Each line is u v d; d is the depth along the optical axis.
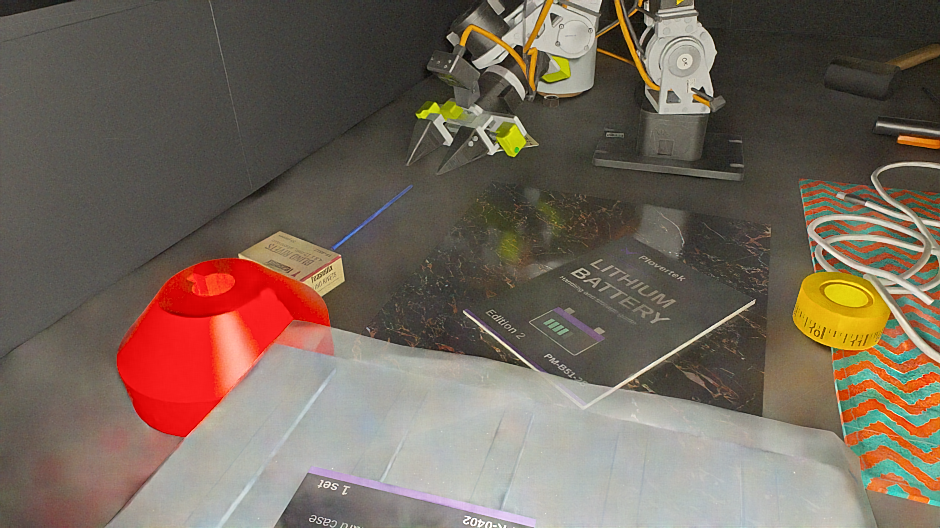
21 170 0.519
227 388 0.437
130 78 0.596
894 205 0.697
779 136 0.892
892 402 0.462
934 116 0.941
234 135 0.735
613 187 0.772
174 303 0.456
